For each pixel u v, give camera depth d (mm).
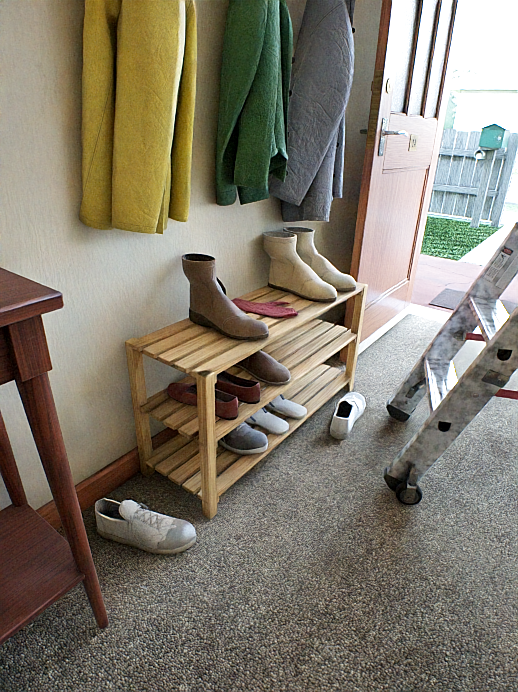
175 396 1265
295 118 1356
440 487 1352
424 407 1751
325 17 1258
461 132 5407
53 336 1013
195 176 1219
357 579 1063
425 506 1281
